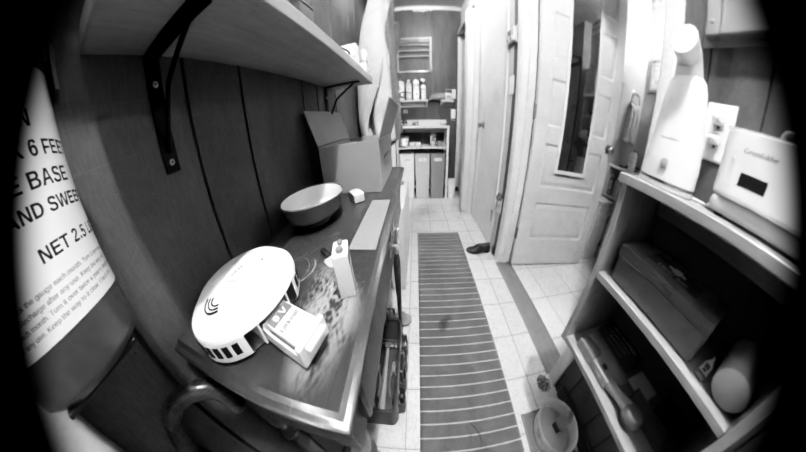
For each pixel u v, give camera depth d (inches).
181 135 4.73
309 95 16.17
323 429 3.65
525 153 44.91
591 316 15.76
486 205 69.37
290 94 13.12
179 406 3.33
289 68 10.76
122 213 2.41
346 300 7.04
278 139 12.27
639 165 40.86
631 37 27.85
